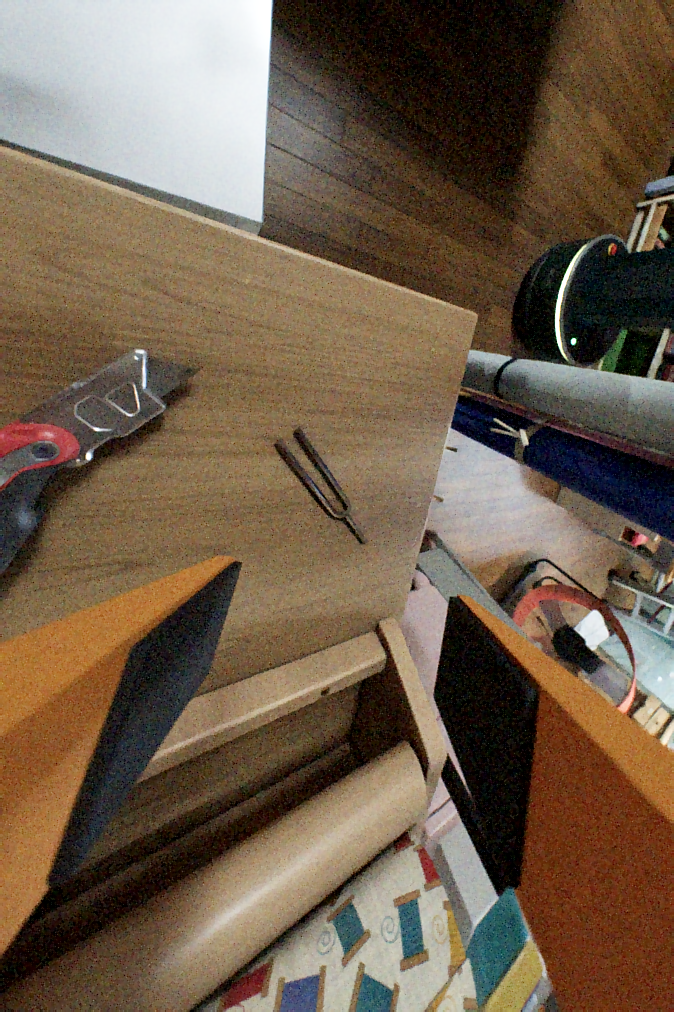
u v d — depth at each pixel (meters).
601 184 1.440
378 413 0.235
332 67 0.792
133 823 0.227
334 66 0.794
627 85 1.345
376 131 0.887
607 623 1.869
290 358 0.191
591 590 3.044
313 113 0.799
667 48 1.408
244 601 0.222
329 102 0.810
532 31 1.046
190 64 0.193
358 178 0.898
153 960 0.143
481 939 0.629
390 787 0.216
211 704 0.219
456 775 0.238
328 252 0.913
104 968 0.139
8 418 0.136
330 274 0.189
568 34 1.121
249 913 0.161
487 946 0.625
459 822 0.647
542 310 1.240
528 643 0.054
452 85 0.960
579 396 0.346
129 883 0.227
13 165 0.118
